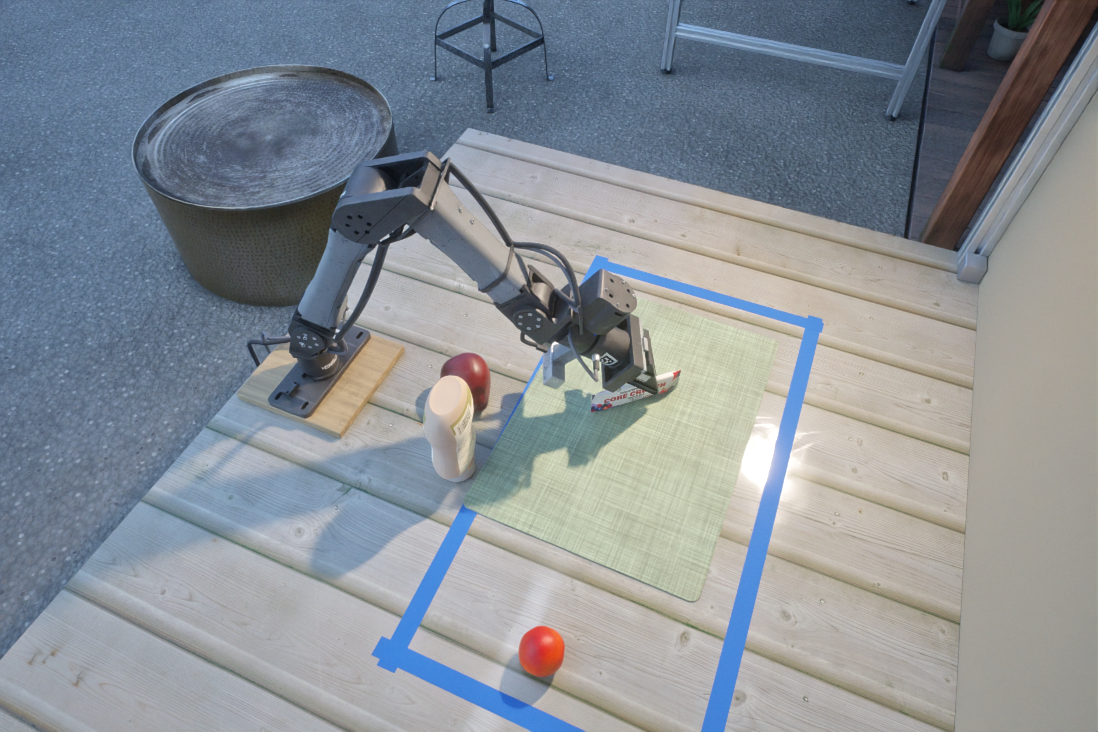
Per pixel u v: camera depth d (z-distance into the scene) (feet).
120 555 3.154
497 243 2.996
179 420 6.697
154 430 6.624
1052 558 2.435
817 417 3.649
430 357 3.886
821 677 2.846
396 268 4.330
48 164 9.221
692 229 4.577
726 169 9.241
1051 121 3.601
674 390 3.746
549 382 3.396
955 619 2.997
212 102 7.911
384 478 3.408
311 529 3.239
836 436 3.576
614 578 3.101
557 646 2.776
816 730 2.724
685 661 2.882
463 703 2.777
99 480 6.287
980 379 3.707
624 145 9.568
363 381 3.718
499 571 3.118
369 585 3.074
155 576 3.094
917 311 4.128
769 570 3.128
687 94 10.390
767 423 3.624
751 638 2.942
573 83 10.565
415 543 3.198
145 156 7.259
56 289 7.783
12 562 5.802
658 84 10.562
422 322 4.050
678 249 4.454
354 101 7.941
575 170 4.968
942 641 2.939
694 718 2.748
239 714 2.747
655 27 11.690
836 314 4.109
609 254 4.421
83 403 6.815
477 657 2.887
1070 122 3.570
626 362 3.360
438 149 9.483
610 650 2.908
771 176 9.152
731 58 11.062
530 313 3.084
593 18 11.877
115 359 7.162
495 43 11.037
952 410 3.682
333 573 3.107
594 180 4.897
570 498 3.340
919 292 4.227
